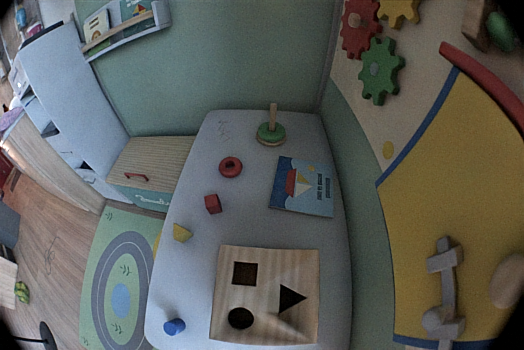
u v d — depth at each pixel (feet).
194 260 1.031
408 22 0.334
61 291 1.347
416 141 0.353
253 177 1.454
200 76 1.807
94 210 2.611
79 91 1.312
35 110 0.898
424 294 0.189
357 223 1.023
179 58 1.590
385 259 0.642
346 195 1.254
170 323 0.637
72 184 2.018
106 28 0.939
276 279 0.648
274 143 1.636
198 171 1.500
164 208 2.614
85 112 1.526
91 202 2.539
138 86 1.862
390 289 0.520
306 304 0.566
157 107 2.192
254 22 1.262
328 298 0.846
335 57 1.275
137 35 1.072
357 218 1.034
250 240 1.130
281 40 1.405
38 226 2.134
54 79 0.813
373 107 0.806
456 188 0.182
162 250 1.057
